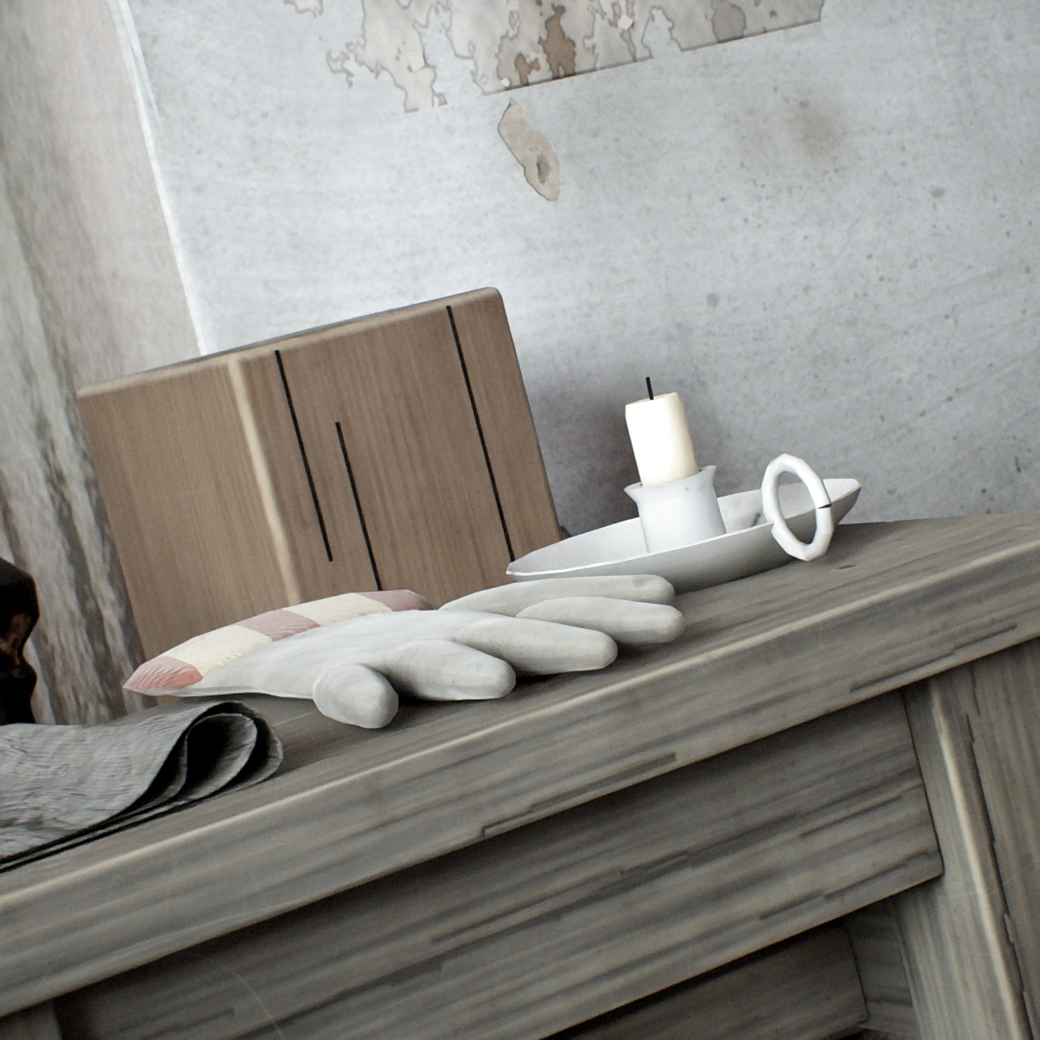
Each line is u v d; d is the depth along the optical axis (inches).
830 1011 39.77
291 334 55.84
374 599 40.60
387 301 62.05
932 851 36.47
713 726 33.32
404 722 33.86
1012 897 36.32
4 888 29.52
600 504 64.32
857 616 34.39
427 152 62.61
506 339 53.05
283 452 50.75
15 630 59.08
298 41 61.31
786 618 34.47
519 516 53.02
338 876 30.90
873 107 68.04
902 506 68.05
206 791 31.83
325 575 51.04
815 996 39.66
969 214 69.23
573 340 64.11
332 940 32.34
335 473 51.22
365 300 61.81
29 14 64.00
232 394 50.58
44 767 35.67
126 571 57.16
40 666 75.77
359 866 31.03
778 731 33.87
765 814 35.26
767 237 66.55
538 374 63.69
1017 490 69.62
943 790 36.19
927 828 36.45
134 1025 31.15
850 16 67.83
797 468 37.48
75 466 69.07
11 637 59.13
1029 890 36.46
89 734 35.45
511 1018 33.41
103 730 35.20
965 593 35.19
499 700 33.71
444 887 33.06
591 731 32.52
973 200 69.29
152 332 62.49
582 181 64.35
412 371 52.07
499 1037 33.32
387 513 51.69
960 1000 37.07
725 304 65.97
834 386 67.30
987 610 35.35
